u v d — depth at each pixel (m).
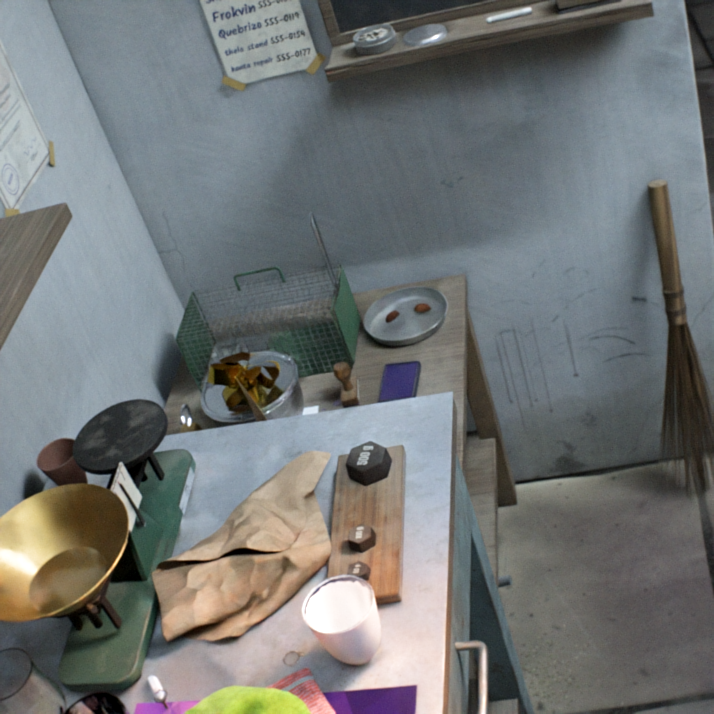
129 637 1.240
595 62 1.829
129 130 1.996
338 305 1.924
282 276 1.996
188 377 2.093
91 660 1.226
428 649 1.148
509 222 2.052
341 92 1.913
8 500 1.486
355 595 1.156
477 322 2.208
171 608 1.243
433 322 2.007
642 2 1.622
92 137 1.948
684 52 1.796
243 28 1.846
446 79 1.878
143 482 1.463
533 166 1.971
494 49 1.833
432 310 2.038
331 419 1.506
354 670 1.152
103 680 1.196
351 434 1.468
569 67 1.840
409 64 1.867
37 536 1.234
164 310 2.153
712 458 2.213
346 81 1.898
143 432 1.376
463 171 1.992
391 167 2.001
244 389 1.693
